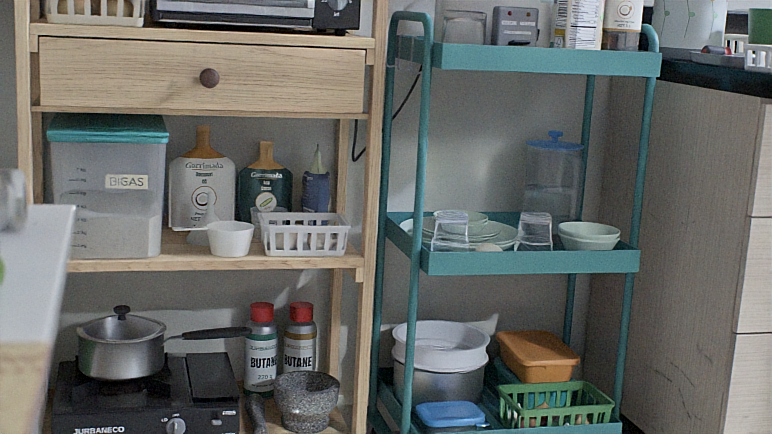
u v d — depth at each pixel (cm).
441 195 219.7
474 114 217.6
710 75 185.2
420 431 199.6
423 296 223.7
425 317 224.9
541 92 220.3
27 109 166.3
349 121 207.4
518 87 218.8
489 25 183.1
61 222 93.0
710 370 185.3
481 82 216.4
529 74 218.8
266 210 202.6
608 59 181.9
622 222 217.7
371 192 184.1
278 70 175.4
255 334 207.0
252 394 203.5
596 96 223.8
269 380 209.9
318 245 186.0
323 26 178.5
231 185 201.4
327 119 209.8
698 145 189.1
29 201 169.5
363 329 189.4
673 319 197.7
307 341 209.4
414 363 204.7
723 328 181.3
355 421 193.7
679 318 195.6
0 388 52.9
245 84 174.5
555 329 233.6
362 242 188.0
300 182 211.2
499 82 217.4
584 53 180.5
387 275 220.5
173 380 197.6
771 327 179.3
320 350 220.3
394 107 212.8
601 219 227.2
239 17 174.4
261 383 209.2
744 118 175.2
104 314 206.9
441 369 202.6
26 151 167.7
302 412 192.7
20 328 63.9
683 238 194.2
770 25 196.9
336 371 218.4
